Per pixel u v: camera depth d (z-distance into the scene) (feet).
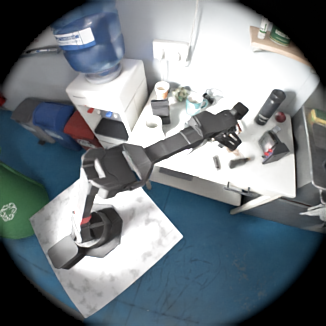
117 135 3.237
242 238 4.021
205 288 3.560
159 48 2.318
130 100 2.519
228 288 3.518
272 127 2.546
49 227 1.952
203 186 3.985
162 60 2.628
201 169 2.275
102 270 1.720
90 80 2.246
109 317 3.312
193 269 3.773
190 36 2.019
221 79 2.598
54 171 5.166
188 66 2.584
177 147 1.119
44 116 4.072
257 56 2.050
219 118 1.242
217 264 3.788
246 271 3.658
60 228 1.945
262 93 2.545
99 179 0.845
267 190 2.142
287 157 2.290
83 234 1.391
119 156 1.034
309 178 1.903
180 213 4.401
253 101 2.754
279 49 1.435
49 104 4.262
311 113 2.320
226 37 1.978
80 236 1.379
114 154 1.026
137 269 1.717
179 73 2.761
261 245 3.903
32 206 3.896
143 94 2.945
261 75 2.278
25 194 3.709
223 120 1.244
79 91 2.263
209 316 3.251
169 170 4.190
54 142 5.670
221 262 3.802
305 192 2.139
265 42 1.488
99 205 2.034
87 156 0.902
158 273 3.771
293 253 3.716
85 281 1.666
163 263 3.871
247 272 3.645
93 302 1.561
